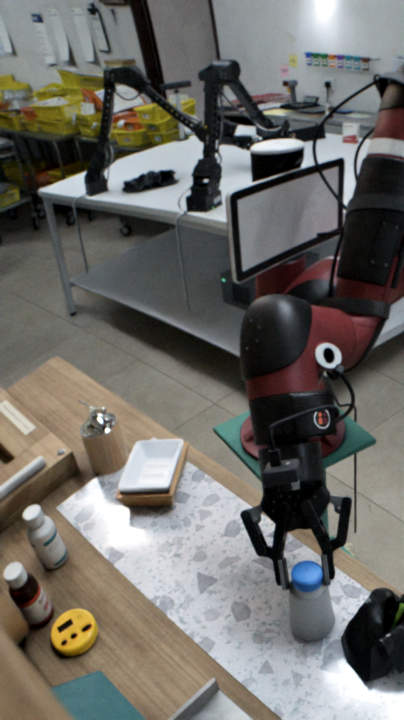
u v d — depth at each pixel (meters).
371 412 2.384
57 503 0.940
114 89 1.600
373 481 2.184
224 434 1.203
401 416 2.381
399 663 0.779
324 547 0.746
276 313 0.632
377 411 2.389
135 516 0.929
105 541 0.901
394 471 2.216
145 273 2.618
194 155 2.230
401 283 0.962
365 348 0.758
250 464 1.160
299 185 0.764
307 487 0.725
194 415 2.338
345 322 0.715
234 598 0.859
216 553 0.898
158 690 0.781
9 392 1.111
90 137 3.038
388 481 2.188
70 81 3.230
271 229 0.788
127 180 1.909
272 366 0.648
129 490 0.897
